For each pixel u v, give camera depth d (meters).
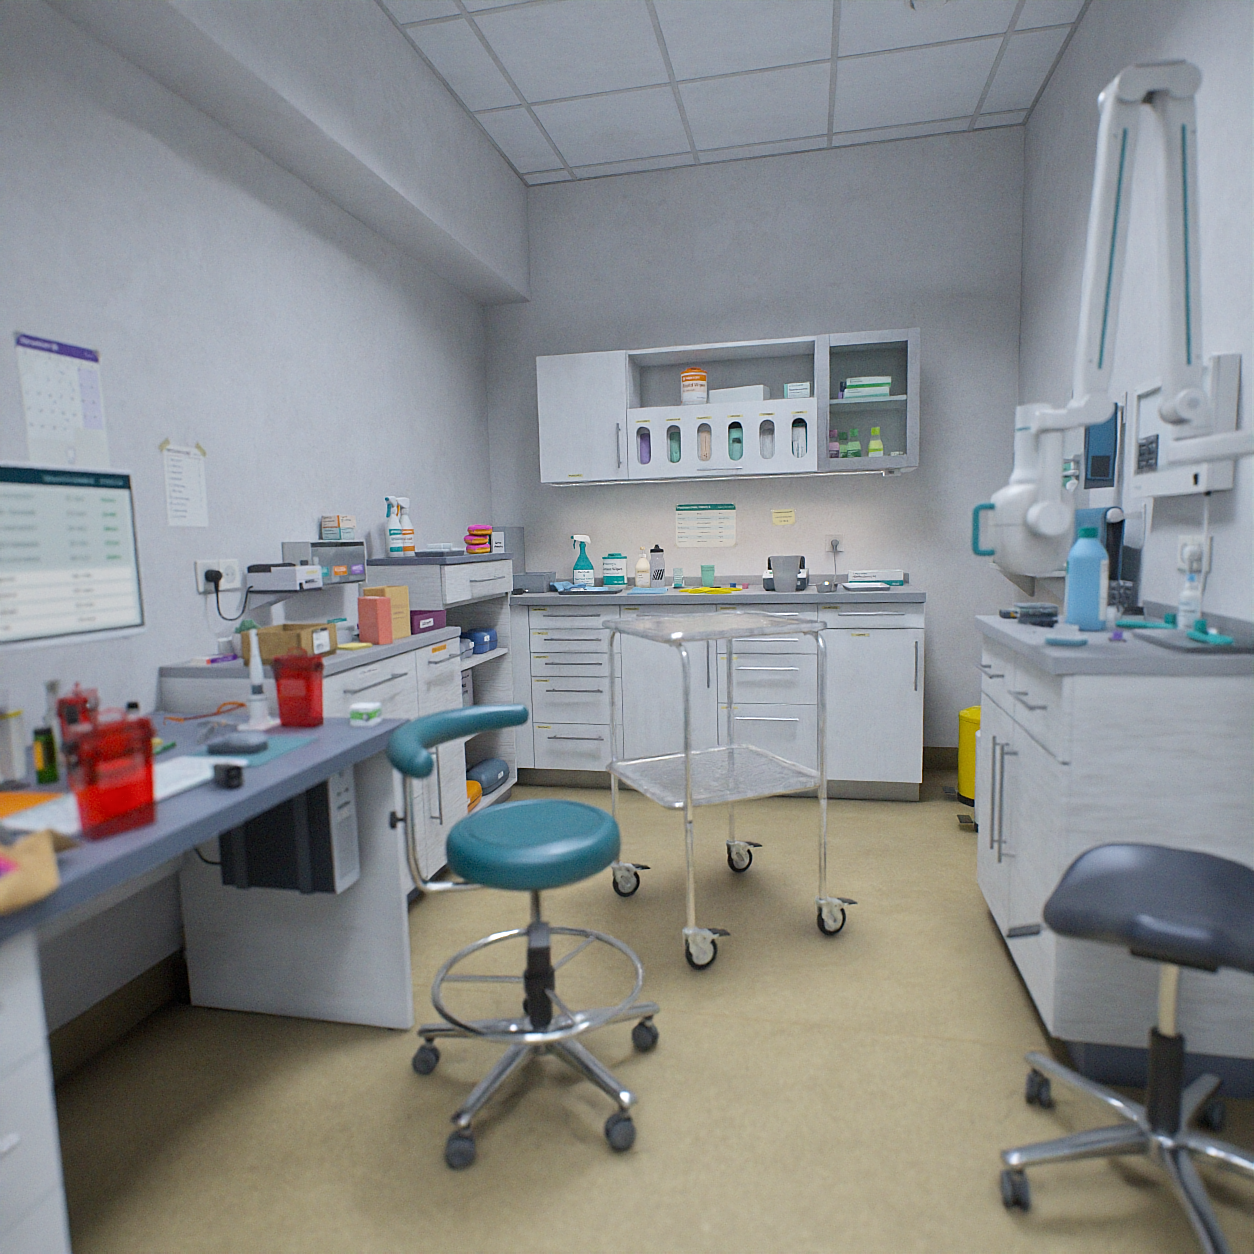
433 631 2.755
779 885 2.732
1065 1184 1.463
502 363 4.234
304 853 1.804
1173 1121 1.386
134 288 2.038
